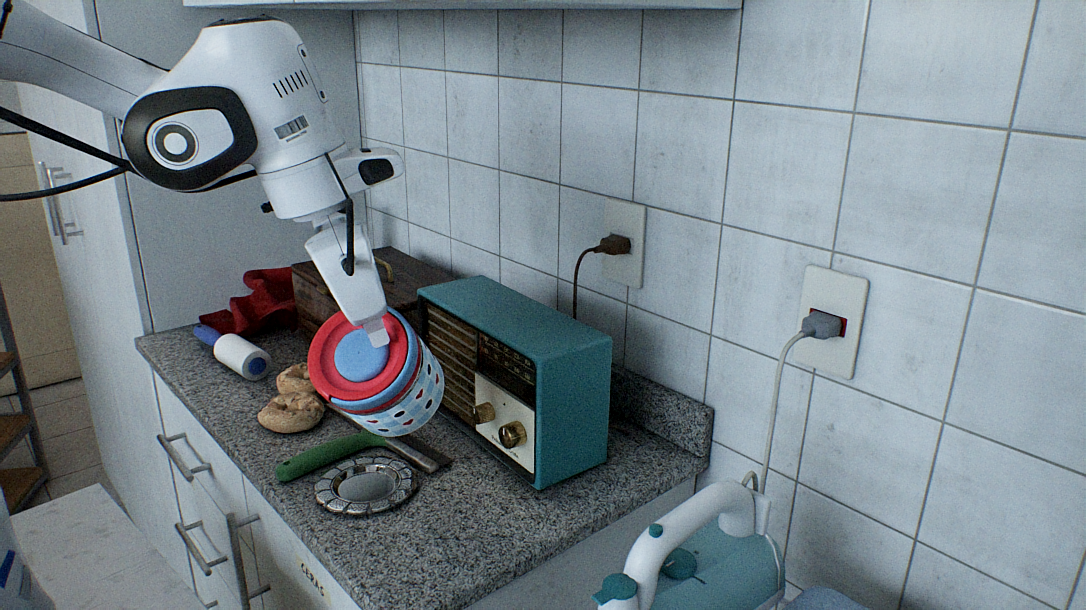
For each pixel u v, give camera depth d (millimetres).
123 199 1311
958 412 763
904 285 776
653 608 686
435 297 1050
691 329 1010
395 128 1467
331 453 985
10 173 2785
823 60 787
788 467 941
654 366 1079
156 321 1404
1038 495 722
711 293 971
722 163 912
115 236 1390
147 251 1359
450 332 1038
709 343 992
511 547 843
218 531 1296
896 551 852
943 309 751
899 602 864
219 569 1363
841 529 902
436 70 1319
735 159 897
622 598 656
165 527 1706
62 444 2658
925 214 744
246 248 1480
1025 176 669
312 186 684
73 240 1773
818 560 938
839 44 770
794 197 849
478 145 1276
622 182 1044
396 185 1514
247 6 1124
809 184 832
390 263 1351
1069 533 708
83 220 1610
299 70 659
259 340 1371
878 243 787
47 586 878
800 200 845
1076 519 700
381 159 708
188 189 665
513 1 672
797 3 794
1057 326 677
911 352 787
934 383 776
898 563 854
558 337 923
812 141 817
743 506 755
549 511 906
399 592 774
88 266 1693
